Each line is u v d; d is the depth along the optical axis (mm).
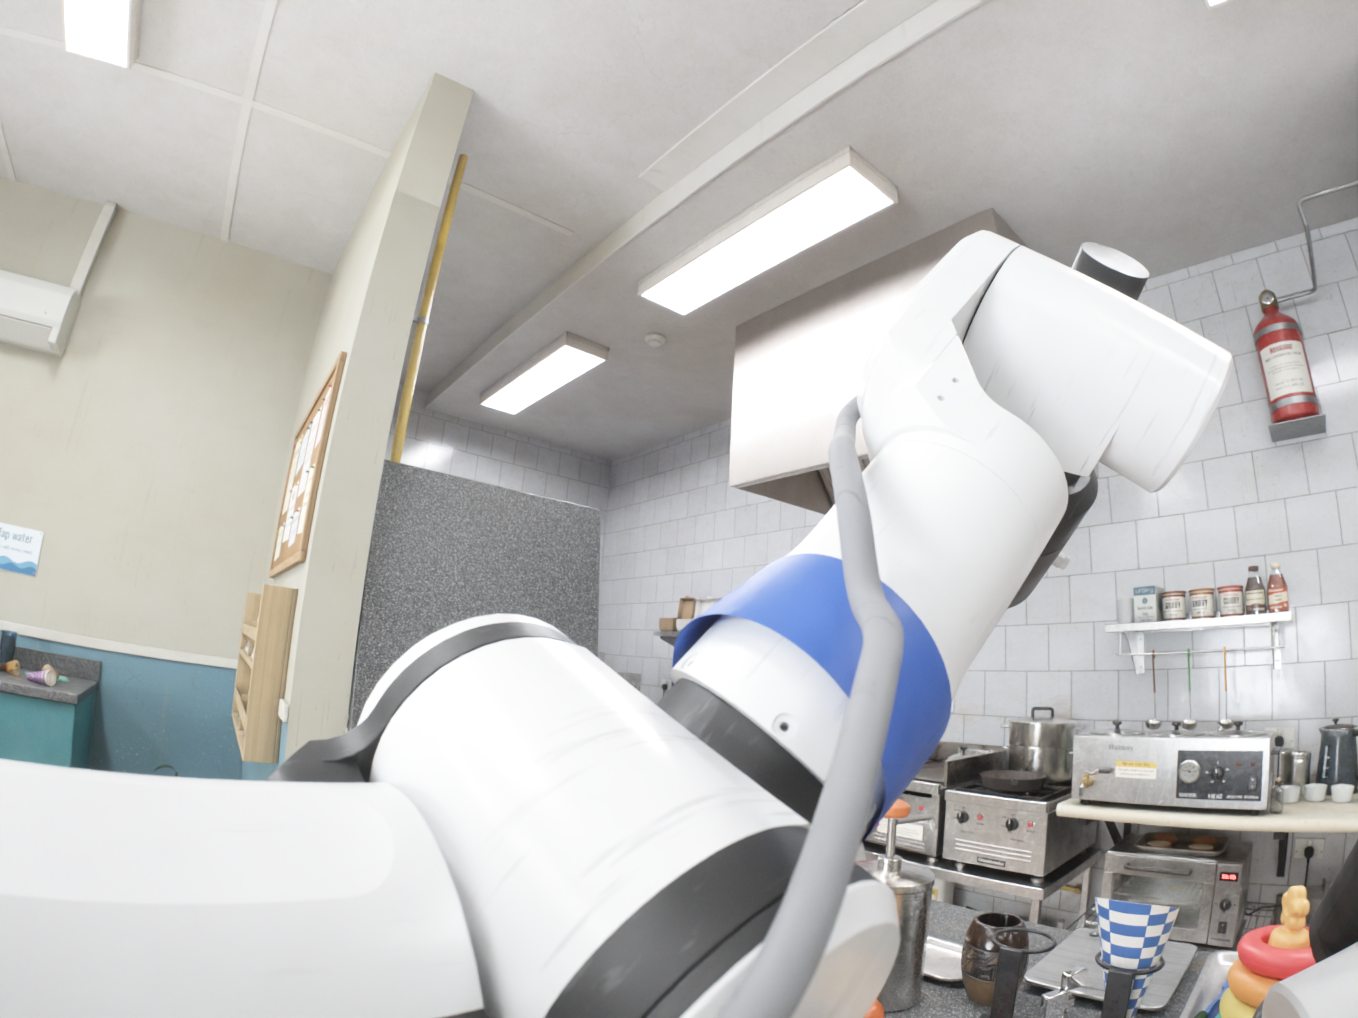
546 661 160
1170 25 1296
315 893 90
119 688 2336
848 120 1920
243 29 1659
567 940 94
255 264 2952
